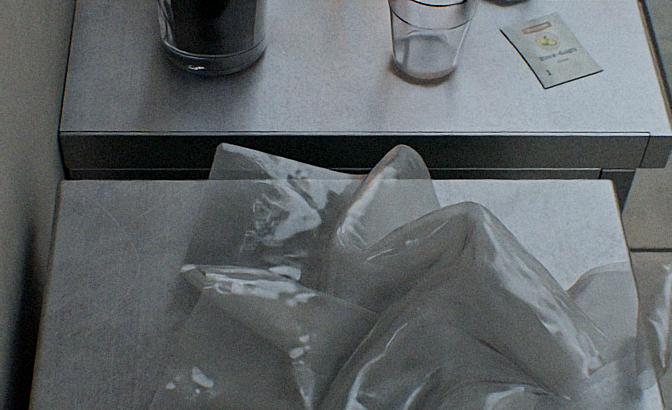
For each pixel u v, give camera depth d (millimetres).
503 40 1140
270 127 1062
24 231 903
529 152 1086
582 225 905
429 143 1072
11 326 855
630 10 1173
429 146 1075
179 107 1071
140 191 906
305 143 1066
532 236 897
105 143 1056
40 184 969
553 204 916
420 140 1069
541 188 925
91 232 881
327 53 1120
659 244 2156
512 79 1110
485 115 1082
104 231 882
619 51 1138
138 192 905
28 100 919
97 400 799
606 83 1112
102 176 1087
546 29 1146
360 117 1073
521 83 1107
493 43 1137
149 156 1070
